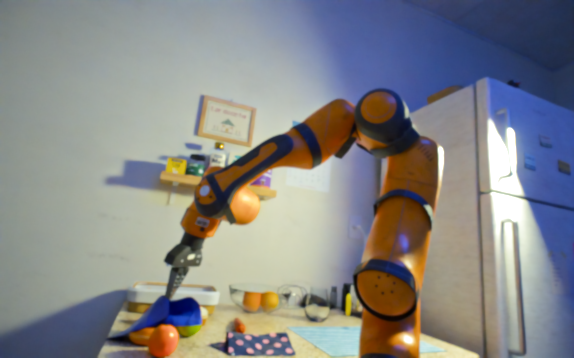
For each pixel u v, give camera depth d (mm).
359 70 1863
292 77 1675
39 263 1128
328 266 1561
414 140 619
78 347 1128
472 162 1195
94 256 1195
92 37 1329
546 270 1134
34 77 1223
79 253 1179
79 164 1229
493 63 2384
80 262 1175
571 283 1176
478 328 1060
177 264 749
